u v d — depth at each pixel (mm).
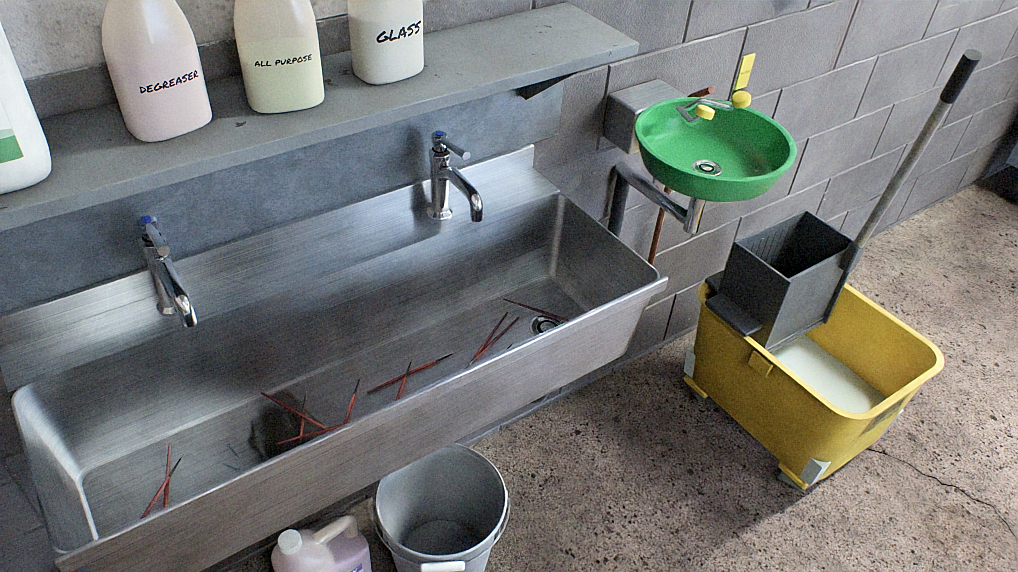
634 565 1828
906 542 1915
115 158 917
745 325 1884
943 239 2880
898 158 2578
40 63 937
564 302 1521
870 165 2483
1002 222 2986
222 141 958
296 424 1262
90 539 1073
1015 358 2427
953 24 2251
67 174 887
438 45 1196
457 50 1187
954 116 2648
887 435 2166
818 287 1918
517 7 1305
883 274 2704
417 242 1340
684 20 1567
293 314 1262
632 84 1588
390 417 1075
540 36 1242
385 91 1077
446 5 1222
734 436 2132
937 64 2341
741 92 1431
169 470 1180
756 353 1858
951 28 2258
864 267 2727
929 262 2770
